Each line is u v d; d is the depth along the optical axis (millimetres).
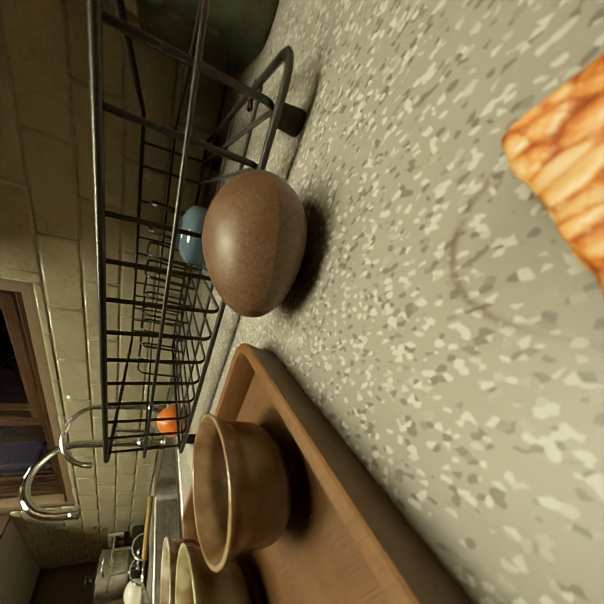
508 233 56
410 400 73
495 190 59
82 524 1132
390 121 89
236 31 213
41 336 550
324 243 117
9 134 347
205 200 443
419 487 69
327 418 105
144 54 328
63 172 383
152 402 248
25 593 1184
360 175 100
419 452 69
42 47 308
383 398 81
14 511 956
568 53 50
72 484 913
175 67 340
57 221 419
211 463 140
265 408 146
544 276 50
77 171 385
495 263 58
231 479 86
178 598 151
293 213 105
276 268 108
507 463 53
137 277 503
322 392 109
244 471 91
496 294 57
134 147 382
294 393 113
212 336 218
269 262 106
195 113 372
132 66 204
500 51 61
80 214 420
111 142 373
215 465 140
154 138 380
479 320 60
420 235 75
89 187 400
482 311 59
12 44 302
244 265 107
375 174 93
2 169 367
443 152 71
